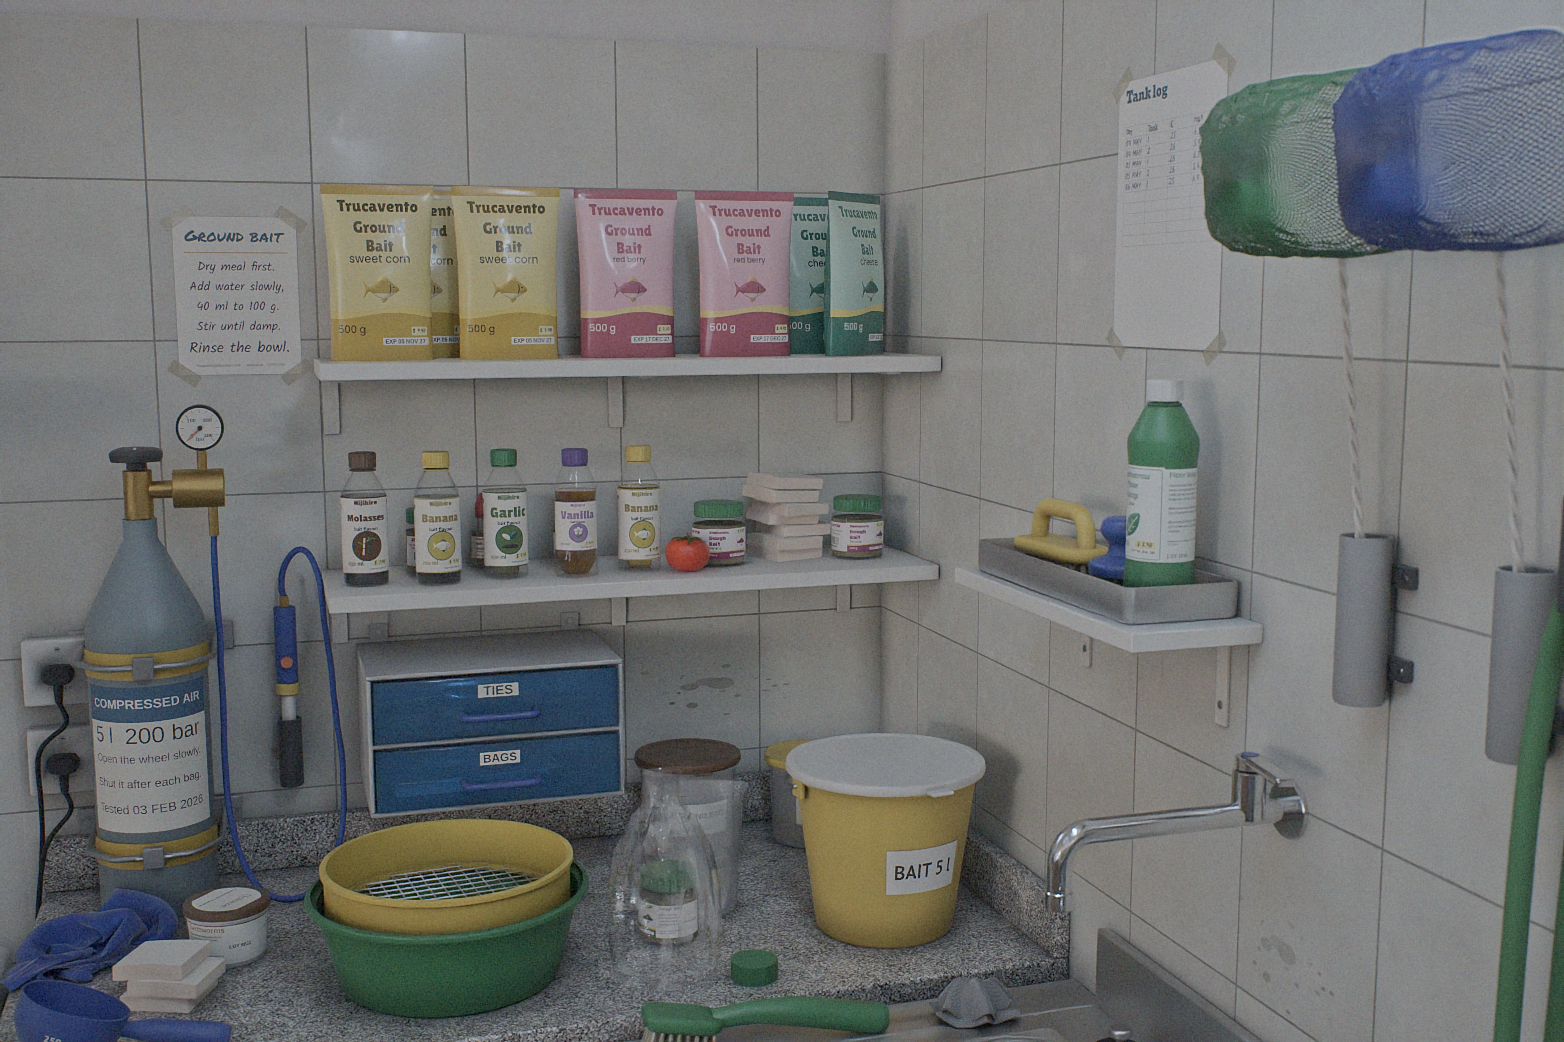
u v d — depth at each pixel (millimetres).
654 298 2108
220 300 2088
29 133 1997
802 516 2247
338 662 2193
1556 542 1148
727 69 2249
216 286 2084
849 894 1906
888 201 2326
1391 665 1310
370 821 2213
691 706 2354
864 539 2237
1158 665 1672
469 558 2228
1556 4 1127
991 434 2031
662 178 2241
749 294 2133
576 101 2193
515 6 2165
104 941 1910
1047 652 1910
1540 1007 1182
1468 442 1228
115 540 2088
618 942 1934
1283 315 1442
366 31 2100
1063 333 1838
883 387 2376
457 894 1965
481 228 2031
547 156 2190
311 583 2169
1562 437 1139
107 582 1975
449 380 2189
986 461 2049
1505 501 1194
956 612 2159
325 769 2206
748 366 2084
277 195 2093
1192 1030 1612
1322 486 1400
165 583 1982
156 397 2080
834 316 2150
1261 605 1493
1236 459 1522
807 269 2248
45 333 2031
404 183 2139
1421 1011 1307
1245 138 1176
